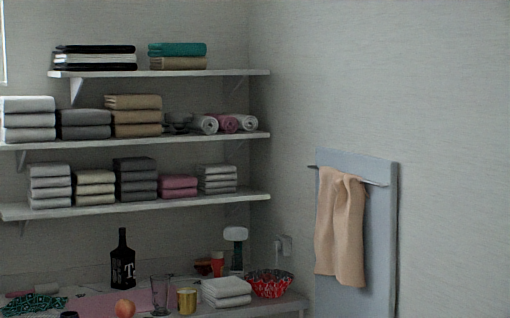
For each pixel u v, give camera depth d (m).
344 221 2.804
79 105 3.427
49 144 3.097
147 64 3.530
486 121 2.224
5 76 3.319
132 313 3.008
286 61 3.360
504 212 2.178
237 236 3.478
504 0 2.133
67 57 3.142
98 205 3.273
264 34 3.549
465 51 2.289
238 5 3.674
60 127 3.185
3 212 3.137
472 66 2.265
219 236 3.771
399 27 2.584
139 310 3.118
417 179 2.539
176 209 3.666
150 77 3.542
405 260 2.629
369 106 2.777
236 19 3.678
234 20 3.675
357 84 2.842
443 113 2.398
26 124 3.091
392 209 2.638
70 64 3.111
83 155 3.460
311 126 3.185
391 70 2.639
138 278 3.596
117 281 3.414
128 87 3.506
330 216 2.923
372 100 2.757
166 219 3.652
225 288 3.139
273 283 3.218
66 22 3.365
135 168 3.321
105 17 3.429
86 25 3.400
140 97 3.262
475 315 2.318
